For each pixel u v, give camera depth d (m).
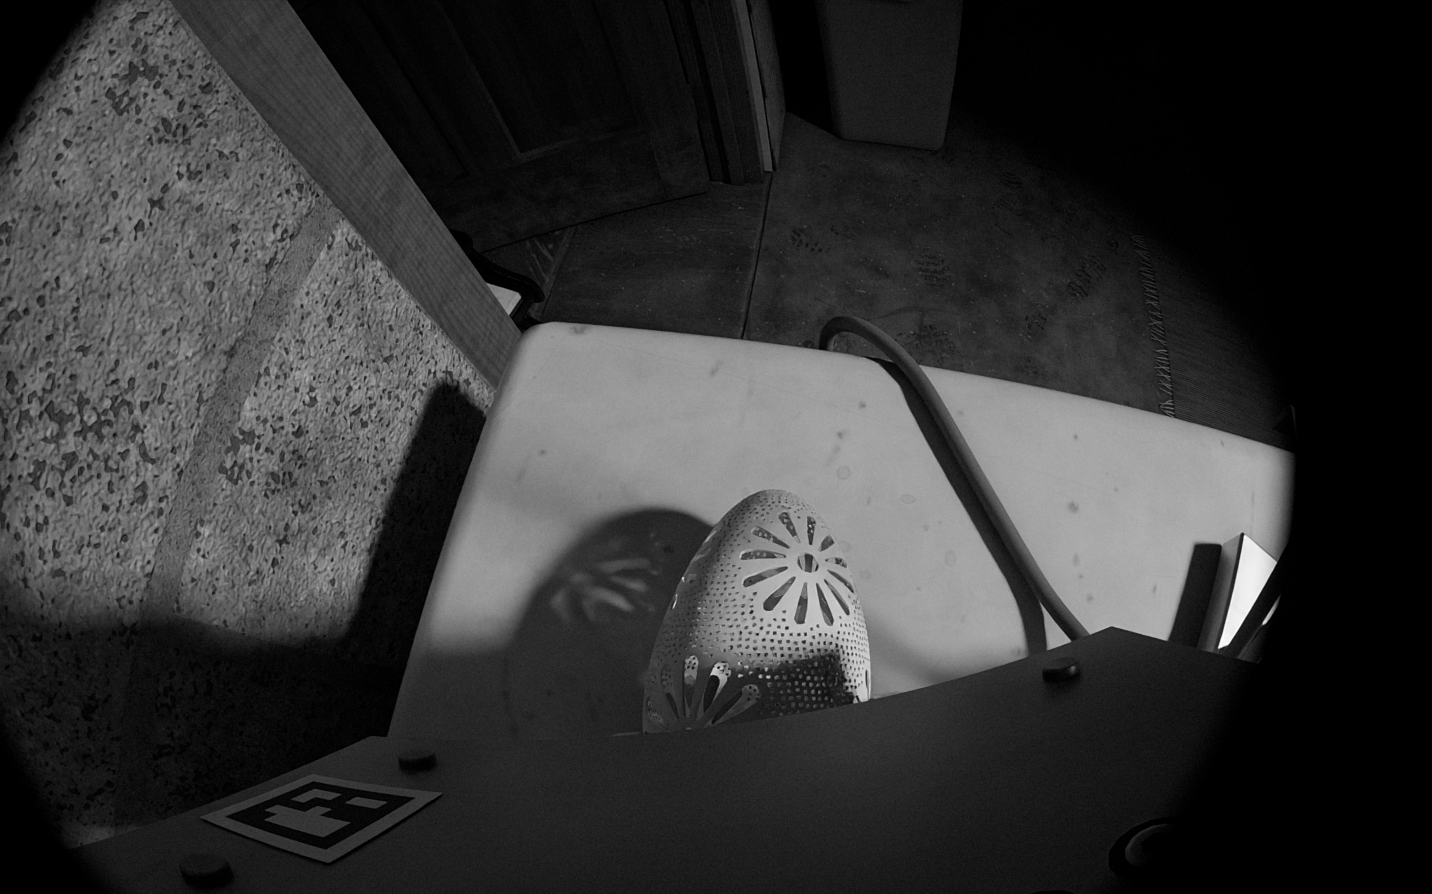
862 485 0.179
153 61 0.124
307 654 0.250
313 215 0.219
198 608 0.189
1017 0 1.460
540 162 1.220
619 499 0.198
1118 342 0.952
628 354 0.218
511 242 1.433
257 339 0.206
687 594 0.138
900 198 1.221
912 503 0.172
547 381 0.223
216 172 0.167
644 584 0.185
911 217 1.195
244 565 0.212
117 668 0.150
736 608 0.126
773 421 0.195
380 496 0.290
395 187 0.296
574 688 0.178
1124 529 0.146
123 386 0.151
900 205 1.214
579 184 1.291
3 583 0.106
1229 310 0.859
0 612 0.104
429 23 0.869
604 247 1.368
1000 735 0.054
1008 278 1.078
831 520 0.178
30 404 0.116
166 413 0.170
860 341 1.117
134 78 0.120
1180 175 1.025
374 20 0.839
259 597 0.220
